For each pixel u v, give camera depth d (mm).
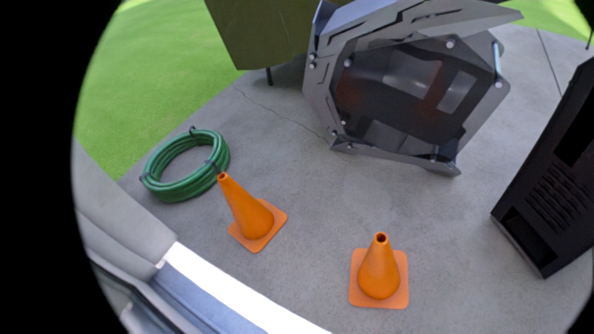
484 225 639
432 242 623
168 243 658
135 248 563
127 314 531
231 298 565
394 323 506
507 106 976
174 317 469
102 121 1371
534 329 454
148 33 2787
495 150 817
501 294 518
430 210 687
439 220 663
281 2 816
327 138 931
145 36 2706
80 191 409
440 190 729
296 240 660
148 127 1239
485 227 635
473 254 590
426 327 494
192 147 968
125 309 523
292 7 815
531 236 592
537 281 524
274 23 905
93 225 433
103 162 1080
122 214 517
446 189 729
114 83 1786
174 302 556
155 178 813
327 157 862
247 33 992
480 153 814
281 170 839
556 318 458
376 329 501
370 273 477
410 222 667
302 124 1003
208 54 1864
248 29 975
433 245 618
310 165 843
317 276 590
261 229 655
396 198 723
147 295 481
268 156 892
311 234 668
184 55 1934
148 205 781
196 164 897
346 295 555
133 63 2041
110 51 2652
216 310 544
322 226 682
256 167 859
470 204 687
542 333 444
